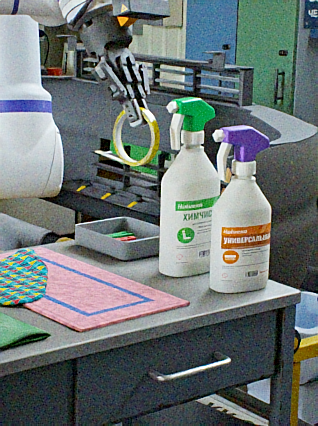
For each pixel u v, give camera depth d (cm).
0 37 211.0
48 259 168.4
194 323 144.1
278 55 380.0
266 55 384.9
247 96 234.0
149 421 222.5
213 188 162.4
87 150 295.0
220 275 153.8
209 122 252.4
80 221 518.0
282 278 193.8
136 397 141.2
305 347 194.1
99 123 289.9
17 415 129.8
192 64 245.5
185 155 160.3
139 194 270.8
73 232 519.3
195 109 159.1
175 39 500.4
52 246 178.4
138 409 141.8
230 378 152.1
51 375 131.9
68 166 300.4
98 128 290.0
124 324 139.5
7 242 257.6
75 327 136.7
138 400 141.5
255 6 386.6
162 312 144.9
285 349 157.8
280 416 160.0
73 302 146.7
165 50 509.0
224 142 150.9
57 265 165.1
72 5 156.5
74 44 277.2
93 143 292.9
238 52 396.6
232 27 397.7
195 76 247.2
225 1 399.2
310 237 202.6
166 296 150.6
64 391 133.7
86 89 291.1
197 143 160.2
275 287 158.3
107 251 172.5
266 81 386.4
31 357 127.8
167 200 159.9
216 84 408.7
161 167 266.7
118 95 155.4
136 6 152.0
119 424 195.3
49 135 213.5
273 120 217.8
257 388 313.3
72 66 535.3
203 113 160.5
